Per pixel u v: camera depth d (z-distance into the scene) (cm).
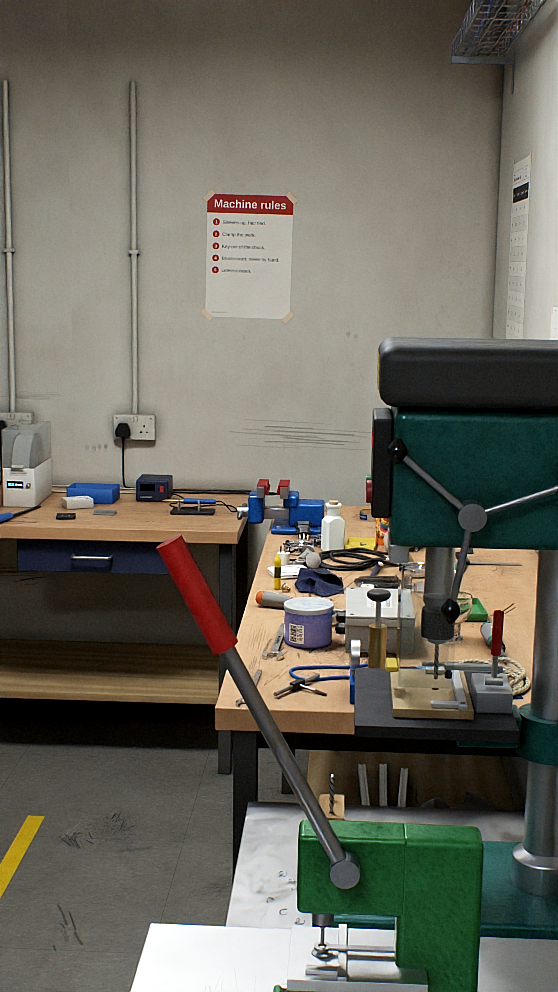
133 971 308.6
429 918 125.6
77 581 486.8
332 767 372.7
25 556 414.4
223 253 461.6
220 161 455.9
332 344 465.5
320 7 444.7
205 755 439.7
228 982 139.4
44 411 475.6
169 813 394.5
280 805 219.9
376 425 169.6
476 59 415.1
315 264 460.6
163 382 471.3
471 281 458.8
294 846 205.0
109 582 486.2
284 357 467.2
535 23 367.5
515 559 331.2
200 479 477.1
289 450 473.3
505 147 434.3
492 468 167.8
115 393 472.9
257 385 469.6
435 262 458.3
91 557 409.9
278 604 282.4
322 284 461.8
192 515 429.4
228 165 456.0
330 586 298.1
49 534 409.5
